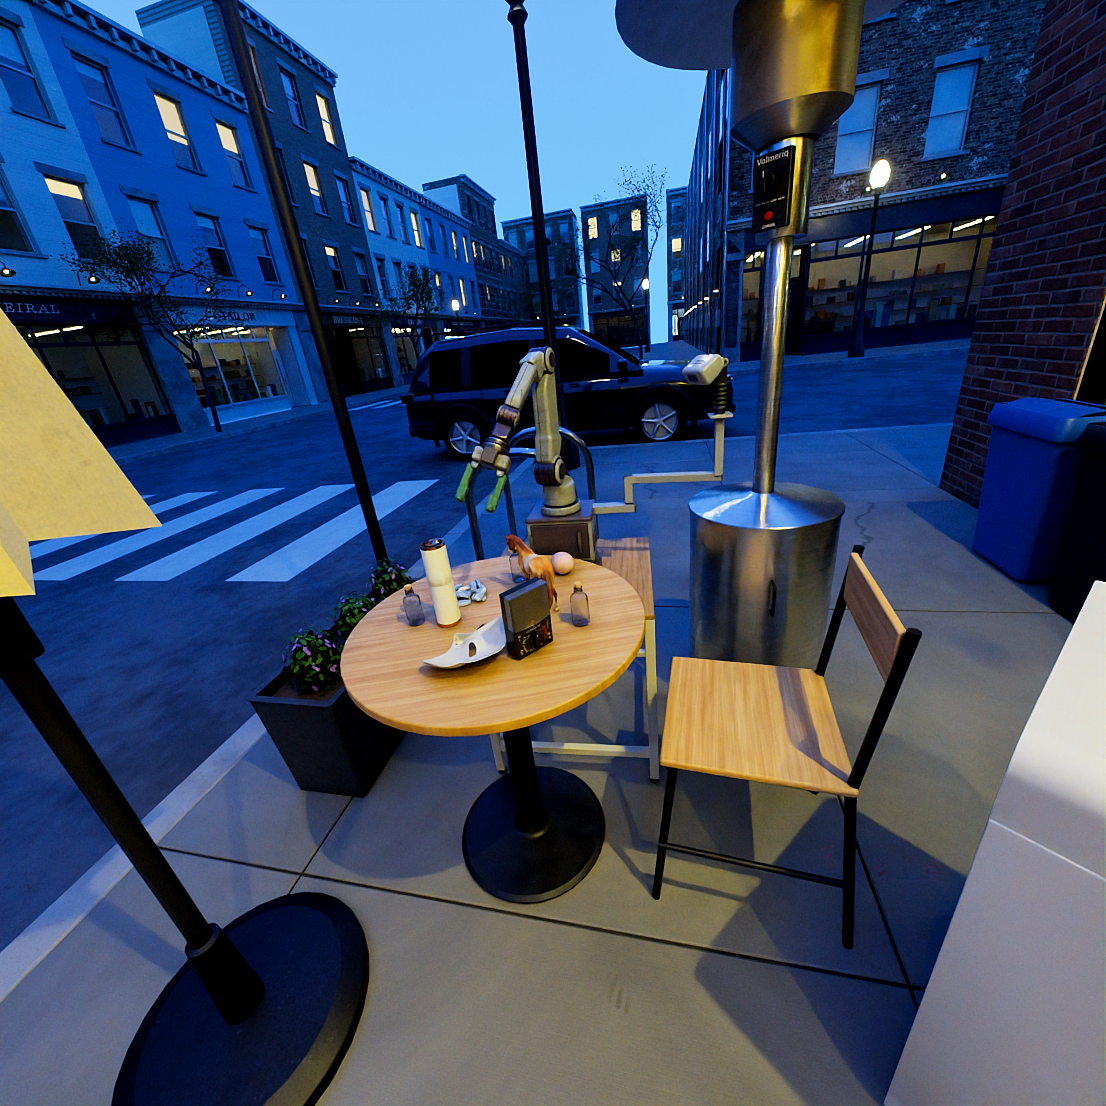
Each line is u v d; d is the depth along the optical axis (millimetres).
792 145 1102
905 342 15120
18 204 11772
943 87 12762
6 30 11758
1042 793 487
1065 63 2387
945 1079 693
